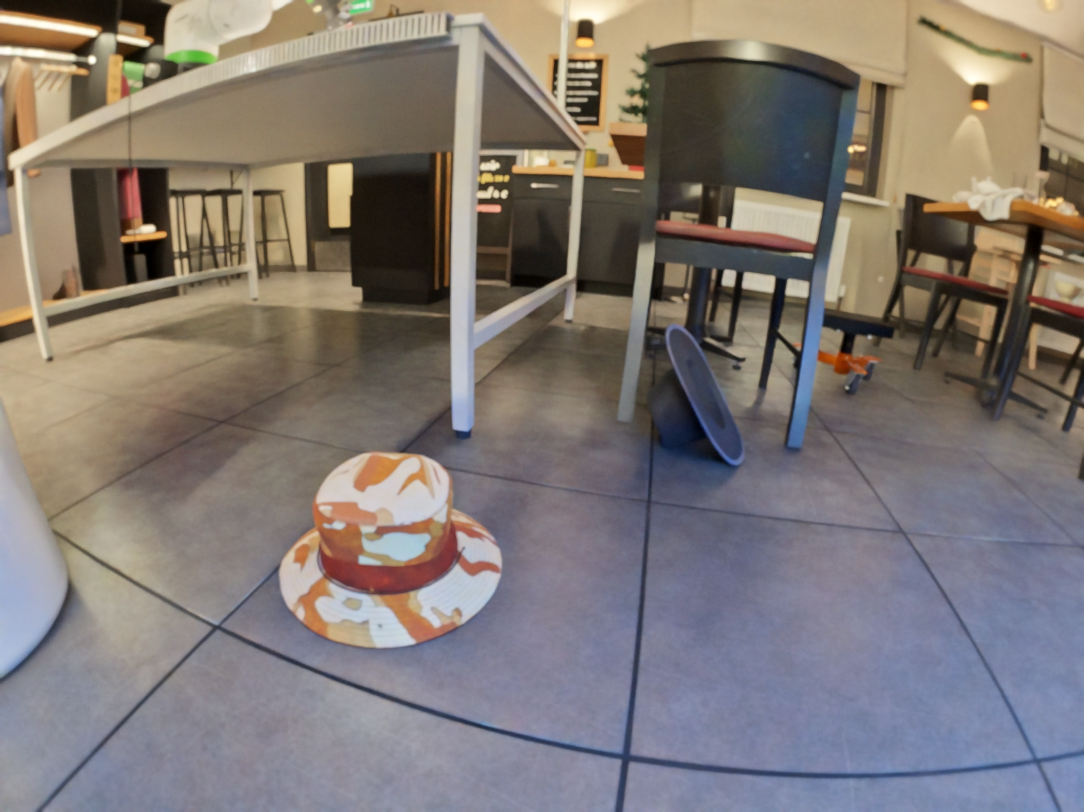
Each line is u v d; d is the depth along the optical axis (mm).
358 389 1196
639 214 2739
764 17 2352
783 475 880
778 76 744
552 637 503
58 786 228
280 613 491
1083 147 1957
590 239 2862
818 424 1143
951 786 286
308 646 454
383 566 497
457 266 832
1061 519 697
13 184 1578
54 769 239
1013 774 274
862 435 1092
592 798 328
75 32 1534
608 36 2671
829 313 1465
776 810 305
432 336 1753
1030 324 1119
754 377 1500
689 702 421
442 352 1554
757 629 513
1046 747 287
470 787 332
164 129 1137
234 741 332
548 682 445
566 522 716
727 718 401
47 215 1968
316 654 446
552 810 317
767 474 882
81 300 1415
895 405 1333
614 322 2179
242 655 425
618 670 462
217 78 742
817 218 2731
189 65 814
